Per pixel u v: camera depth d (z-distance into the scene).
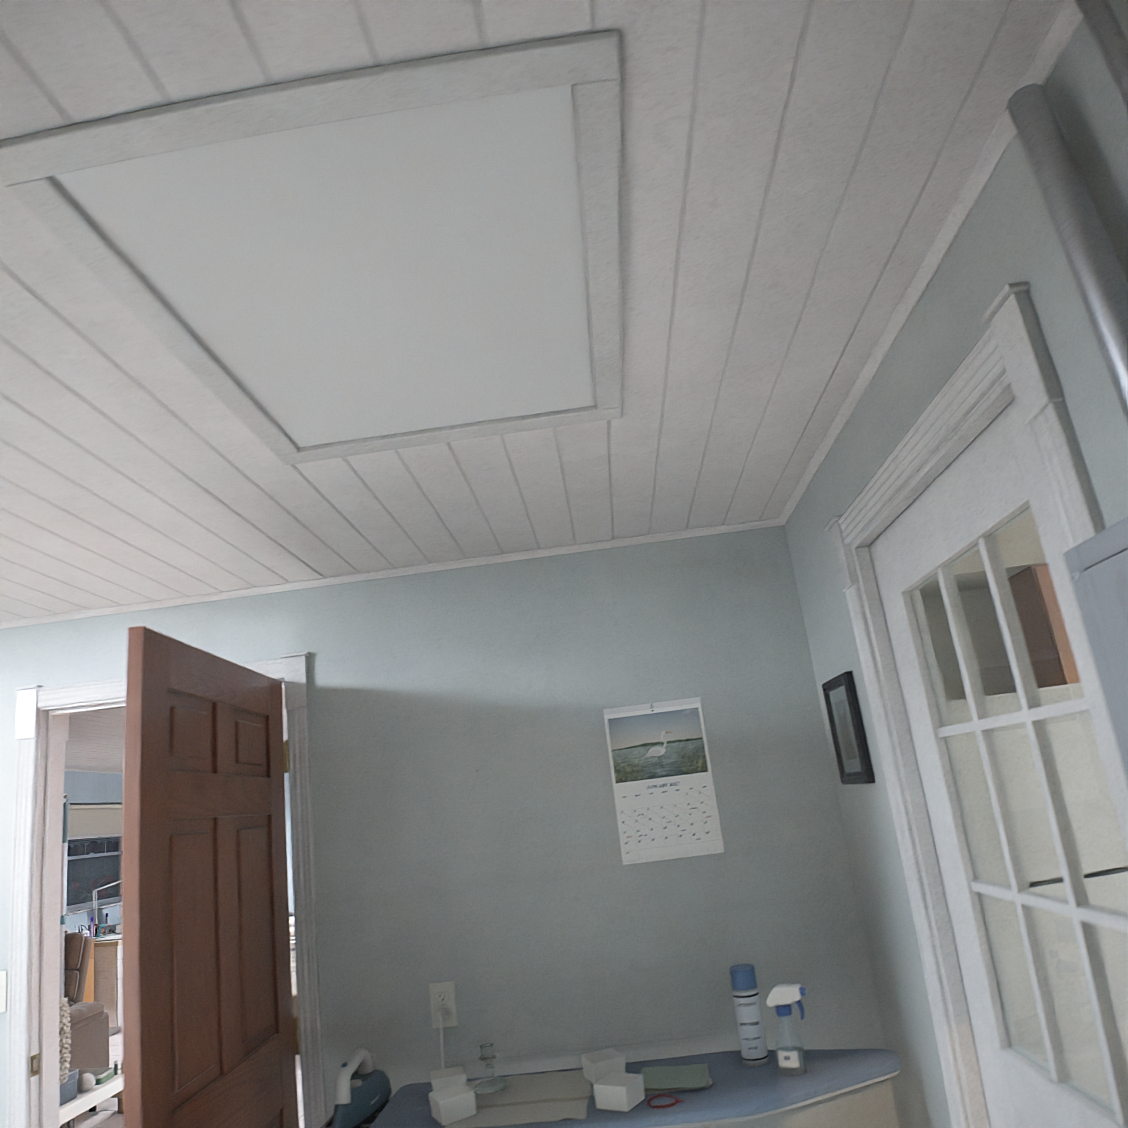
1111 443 0.853
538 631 2.352
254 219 0.962
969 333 1.135
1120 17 0.727
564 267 1.130
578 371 1.416
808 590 2.216
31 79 0.737
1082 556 0.789
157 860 1.518
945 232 1.137
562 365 1.390
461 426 1.559
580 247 1.092
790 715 2.234
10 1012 2.127
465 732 2.284
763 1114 1.599
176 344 1.171
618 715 2.264
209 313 1.127
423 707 2.312
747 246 1.136
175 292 1.073
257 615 2.426
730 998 2.040
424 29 0.751
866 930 2.038
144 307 1.078
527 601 2.380
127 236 0.958
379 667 2.355
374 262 1.070
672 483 2.009
